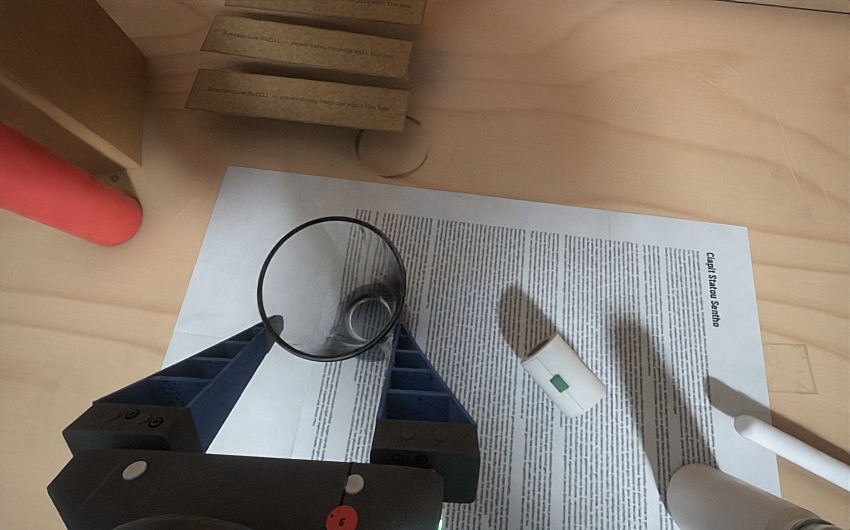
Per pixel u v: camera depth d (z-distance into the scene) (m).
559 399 0.278
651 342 0.319
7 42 0.257
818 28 0.419
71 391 0.311
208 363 0.158
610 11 0.429
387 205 0.358
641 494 0.285
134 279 0.339
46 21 0.292
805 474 0.289
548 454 0.294
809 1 0.419
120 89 0.363
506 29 0.422
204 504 0.095
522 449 0.295
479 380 0.311
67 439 0.120
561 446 0.296
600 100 0.393
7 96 0.272
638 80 0.400
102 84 0.340
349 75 0.405
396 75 0.361
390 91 0.356
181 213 0.358
